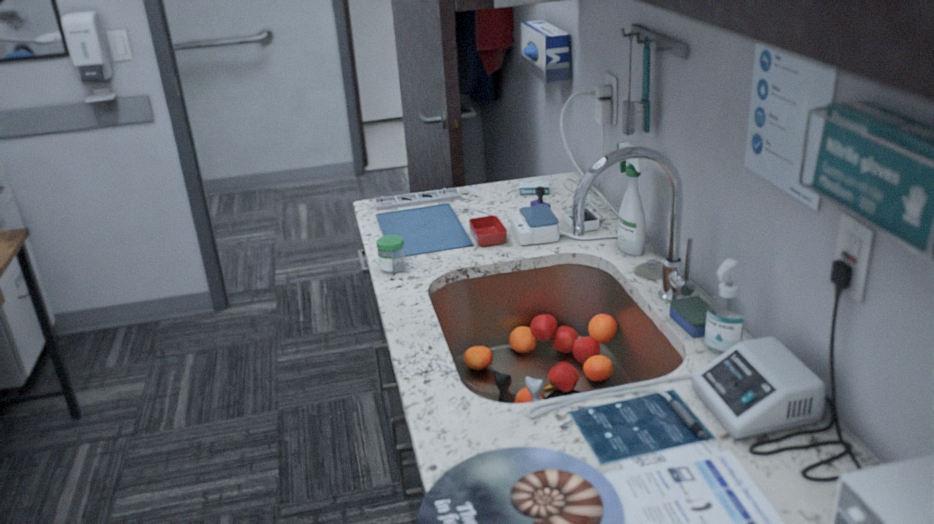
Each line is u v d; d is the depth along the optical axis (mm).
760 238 1417
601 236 1934
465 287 1851
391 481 2548
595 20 2034
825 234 1231
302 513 2444
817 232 1251
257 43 4634
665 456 1220
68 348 3397
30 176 3210
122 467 2685
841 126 1057
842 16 619
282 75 4739
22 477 2669
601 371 1749
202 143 4802
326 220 4477
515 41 2804
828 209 1215
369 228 2057
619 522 1100
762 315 1450
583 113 2226
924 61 544
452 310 1854
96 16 2995
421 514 1138
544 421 1314
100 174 3267
